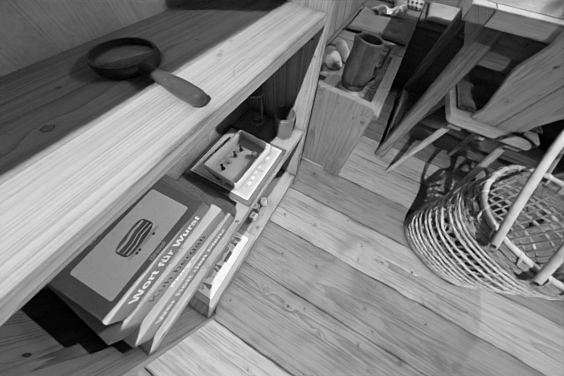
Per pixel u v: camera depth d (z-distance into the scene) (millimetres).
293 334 719
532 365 724
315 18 349
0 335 239
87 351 286
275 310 754
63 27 233
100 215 145
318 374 668
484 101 779
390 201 1044
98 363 279
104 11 258
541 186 673
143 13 297
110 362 291
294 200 1006
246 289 783
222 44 278
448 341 743
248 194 511
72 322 319
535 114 635
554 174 1033
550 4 571
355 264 864
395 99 1504
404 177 1135
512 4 543
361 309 776
